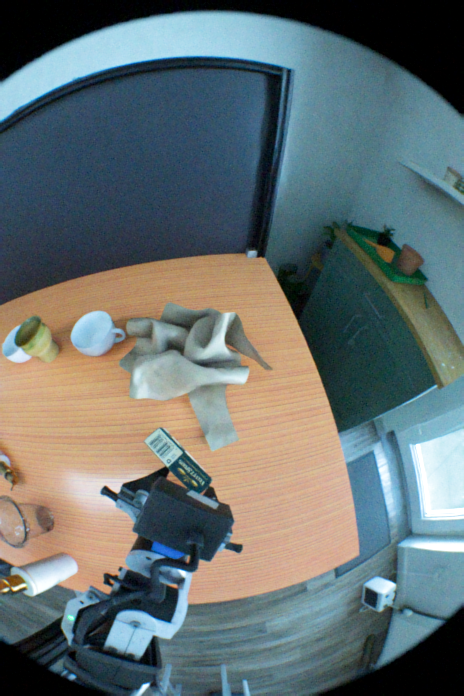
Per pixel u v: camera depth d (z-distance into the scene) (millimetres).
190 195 448
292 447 363
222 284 565
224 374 343
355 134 508
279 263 1402
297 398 410
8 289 521
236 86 181
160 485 139
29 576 110
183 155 345
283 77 134
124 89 149
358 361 870
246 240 600
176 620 70
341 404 1037
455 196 219
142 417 388
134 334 407
